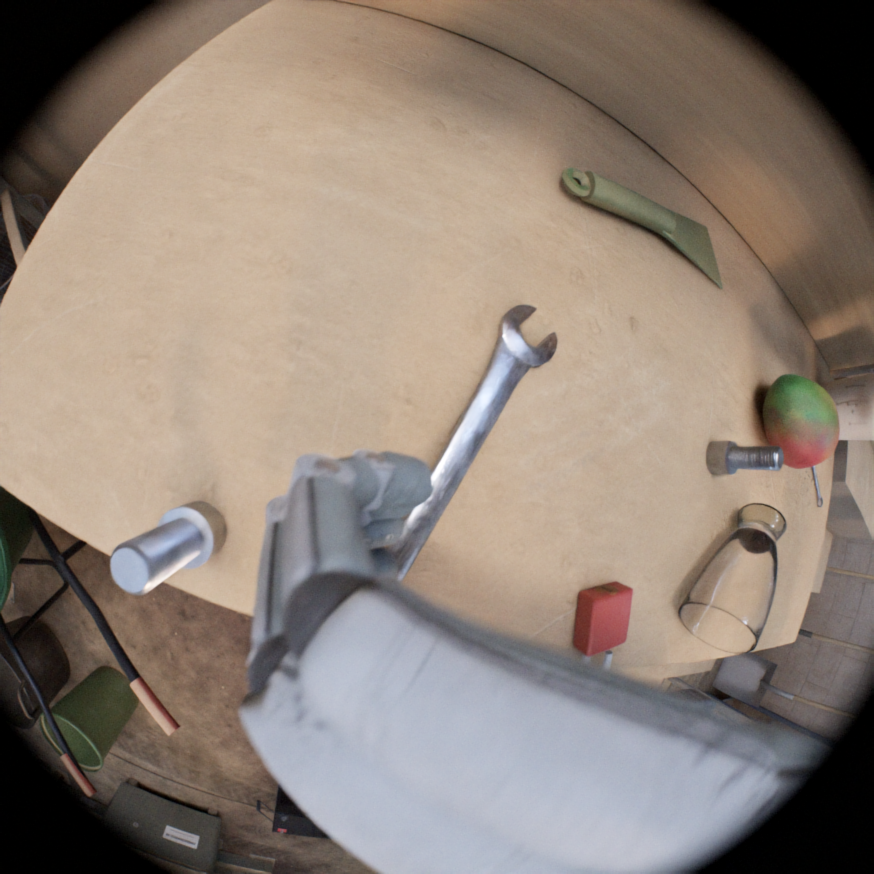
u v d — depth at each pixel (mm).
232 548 150
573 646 198
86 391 130
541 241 204
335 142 171
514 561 188
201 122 146
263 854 791
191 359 148
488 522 185
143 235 139
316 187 167
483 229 193
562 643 195
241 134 154
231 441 152
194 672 854
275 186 161
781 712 1085
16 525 385
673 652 227
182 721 814
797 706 1004
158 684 808
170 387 145
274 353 160
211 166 150
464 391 184
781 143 156
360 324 171
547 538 194
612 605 184
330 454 165
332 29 171
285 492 158
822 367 368
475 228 191
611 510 208
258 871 695
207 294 151
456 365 184
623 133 245
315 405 164
